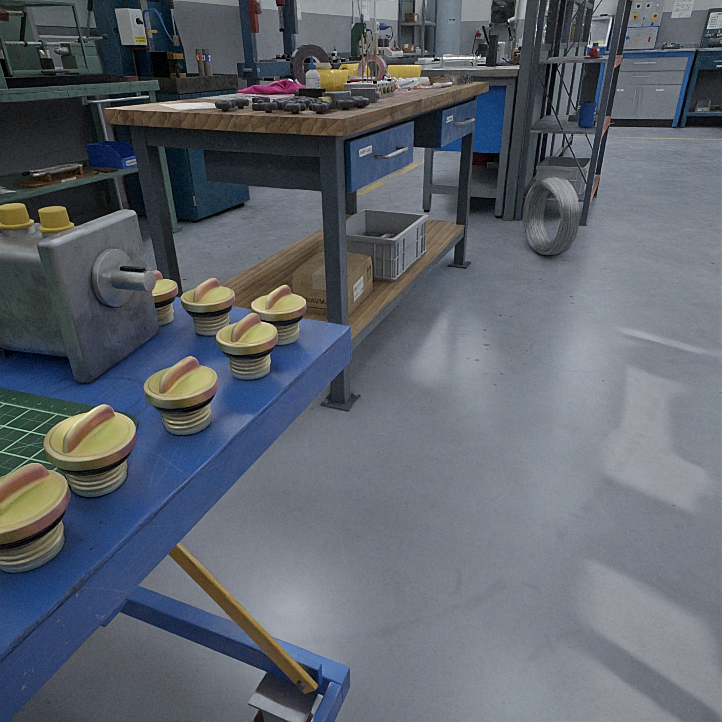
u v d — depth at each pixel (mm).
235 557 1338
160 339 588
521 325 2427
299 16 5629
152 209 1850
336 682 853
